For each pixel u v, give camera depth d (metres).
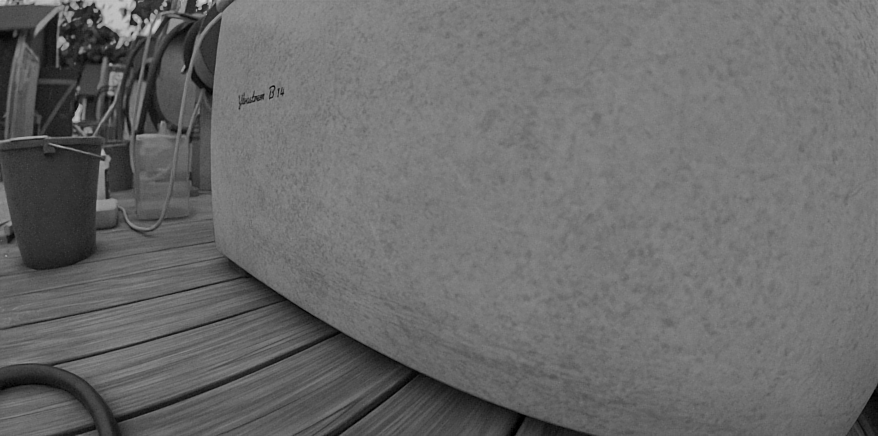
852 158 0.067
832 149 0.078
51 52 3.292
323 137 0.310
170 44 1.440
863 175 0.061
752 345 0.118
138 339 0.268
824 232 0.086
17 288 0.226
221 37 0.460
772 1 0.086
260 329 0.362
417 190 0.253
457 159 0.230
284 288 0.391
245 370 0.281
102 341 0.236
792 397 0.090
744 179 0.122
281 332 0.365
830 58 0.066
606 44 0.160
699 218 0.142
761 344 0.114
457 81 0.222
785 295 0.105
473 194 0.226
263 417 0.222
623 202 0.169
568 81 0.178
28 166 0.266
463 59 0.216
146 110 1.298
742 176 0.123
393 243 0.273
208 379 0.248
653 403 0.159
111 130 3.855
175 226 0.751
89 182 0.417
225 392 0.239
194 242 0.647
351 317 0.319
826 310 0.082
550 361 0.204
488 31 0.203
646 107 0.153
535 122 0.194
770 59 0.098
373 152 0.274
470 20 0.209
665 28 0.137
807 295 0.094
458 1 0.211
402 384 0.311
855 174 0.066
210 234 0.726
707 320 0.140
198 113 1.291
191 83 1.637
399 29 0.244
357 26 0.270
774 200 0.110
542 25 0.181
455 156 0.230
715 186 0.134
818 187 0.088
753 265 0.121
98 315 0.278
